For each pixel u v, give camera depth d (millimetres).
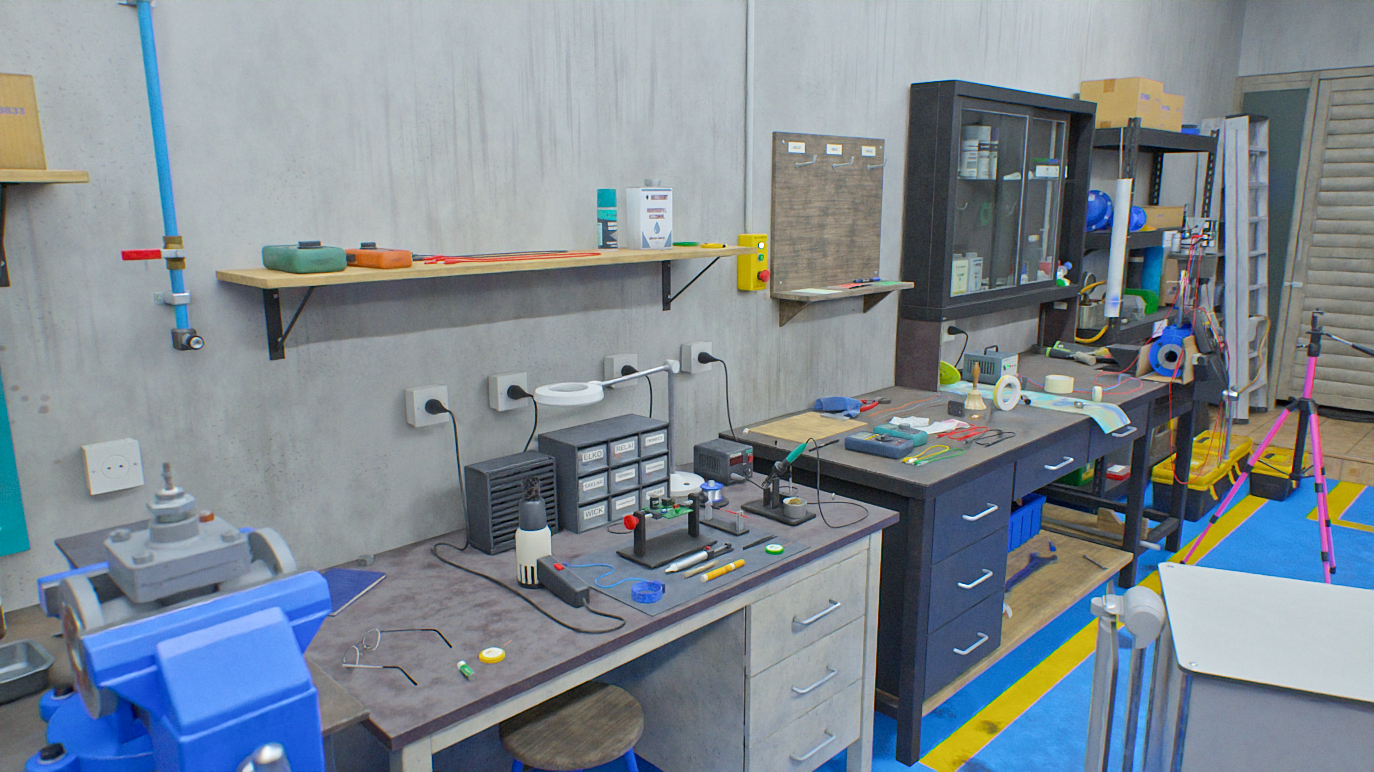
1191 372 3578
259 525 1898
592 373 2472
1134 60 4739
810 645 2208
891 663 2591
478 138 2122
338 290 1942
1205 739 1375
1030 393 3386
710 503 2255
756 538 2162
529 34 2177
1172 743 1463
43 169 1384
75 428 1639
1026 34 3888
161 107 1612
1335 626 1478
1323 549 3371
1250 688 1336
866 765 2482
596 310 2449
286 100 1810
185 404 1762
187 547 1070
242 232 1789
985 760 2567
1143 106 4160
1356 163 5562
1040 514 3807
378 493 2078
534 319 2310
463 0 2044
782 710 2165
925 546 2404
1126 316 4742
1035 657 3135
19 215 1535
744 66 2709
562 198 2316
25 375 1575
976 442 2725
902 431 2707
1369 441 5309
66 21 1541
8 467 1544
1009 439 2769
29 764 1125
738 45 2678
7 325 1546
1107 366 3869
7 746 1207
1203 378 3577
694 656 2173
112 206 1628
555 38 2230
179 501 1075
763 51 2757
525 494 1872
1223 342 3639
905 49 3277
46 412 1604
